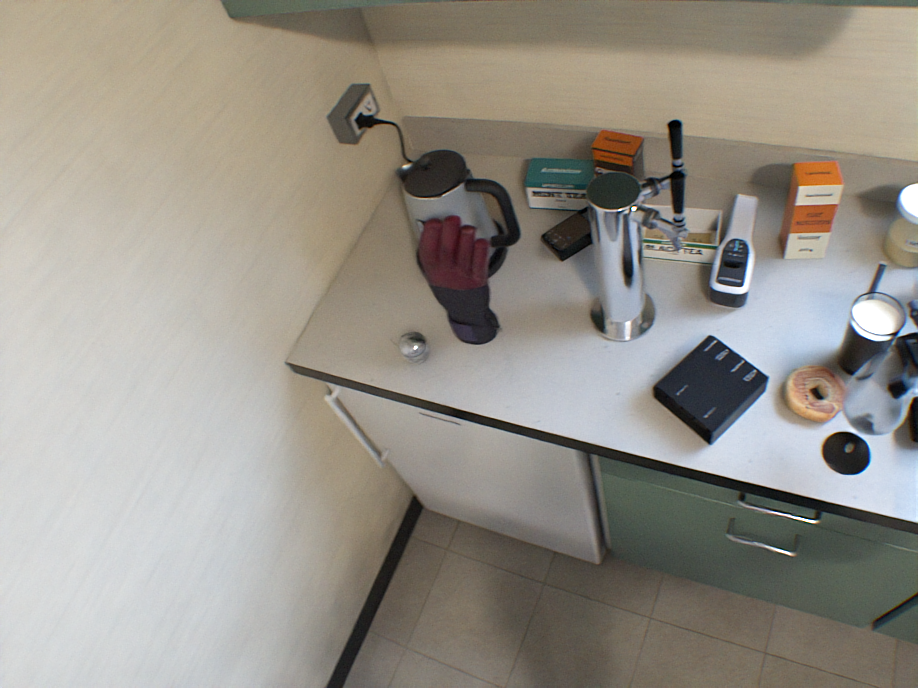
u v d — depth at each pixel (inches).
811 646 58.21
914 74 35.66
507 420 41.82
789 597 54.20
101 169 32.77
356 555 66.14
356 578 67.04
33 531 32.60
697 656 60.88
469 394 43.69
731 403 36.26
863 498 32.78
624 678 61.67
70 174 31.18
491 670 65.67
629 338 42.49
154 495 40.39
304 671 60.86
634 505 49.81
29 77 28.06
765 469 35.36
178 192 37.86
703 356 38.44
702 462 36.69
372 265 53.02
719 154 46.43
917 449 33.28
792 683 56.90
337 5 33.88
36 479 32.38
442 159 44.46
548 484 52.09
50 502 33.37
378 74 53.69
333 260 53.42
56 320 32.08
